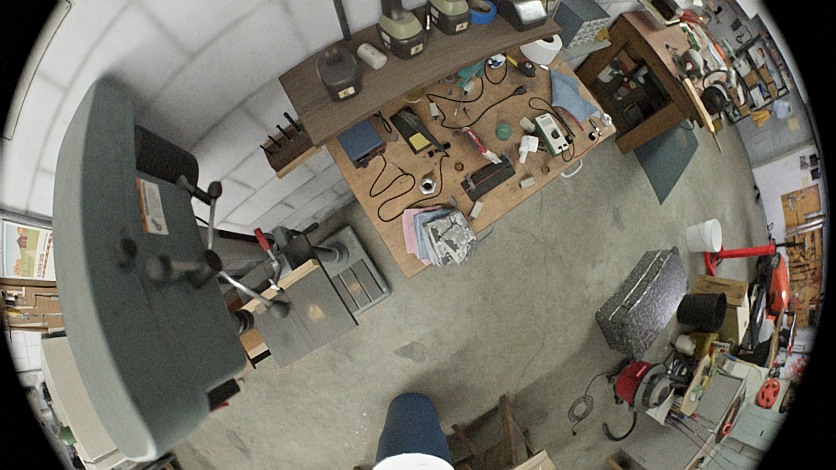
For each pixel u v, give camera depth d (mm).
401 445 974
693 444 712
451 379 1600
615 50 1212
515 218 1709
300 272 683
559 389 1568
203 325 293
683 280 1291
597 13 700
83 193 128
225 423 1543
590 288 1648
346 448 1537
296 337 712
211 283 363
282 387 1596
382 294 1575
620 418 1499
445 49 525
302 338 711
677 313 1575
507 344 1620
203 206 743
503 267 1676
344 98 498
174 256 300
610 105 1624
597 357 1586
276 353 706
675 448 862
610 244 1680
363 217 1721
